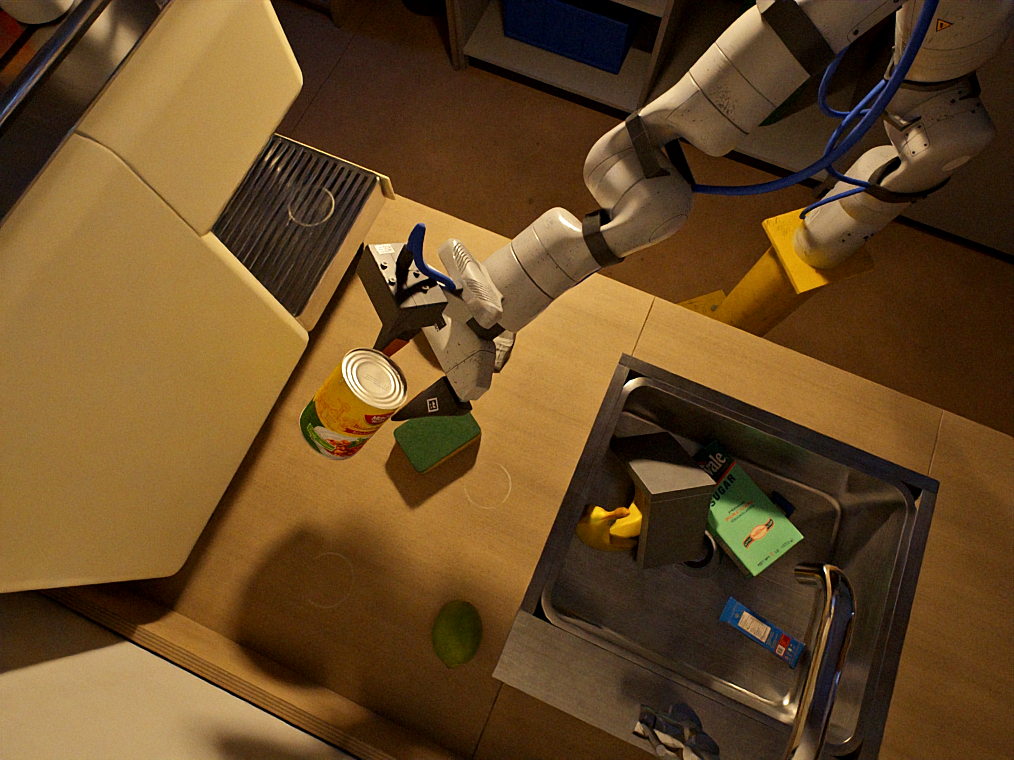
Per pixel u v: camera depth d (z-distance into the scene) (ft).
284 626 2.328
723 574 2.876
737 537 2.718
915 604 2.356
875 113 1.245
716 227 6.220
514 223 6.228
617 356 2.649
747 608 2.767
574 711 2.241
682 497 2.639
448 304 1.714
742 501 2.781
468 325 1.881
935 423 2.565
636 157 1.653
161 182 1.354
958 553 2.412
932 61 1.794
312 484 2.485
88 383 1.384
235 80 1.445
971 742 2.219
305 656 2.298
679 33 6.545
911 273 6.074
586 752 2.207
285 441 2.537
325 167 2.579
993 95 4.511
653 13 5.216
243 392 2.051
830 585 1.550
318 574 2.384
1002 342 5.862
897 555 2.412
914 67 1.869
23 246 1.138
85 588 2.166
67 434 1.385
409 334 2.085
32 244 1.145
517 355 2.649
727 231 6.207
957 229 5.821
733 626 2.746
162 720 1.661
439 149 6.486
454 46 6.443
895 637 2.316
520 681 2.269
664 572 2.878
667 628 2.807
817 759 1.404
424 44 6.894
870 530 2.662
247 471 2.500
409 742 2.111
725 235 6.193
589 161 1.732
